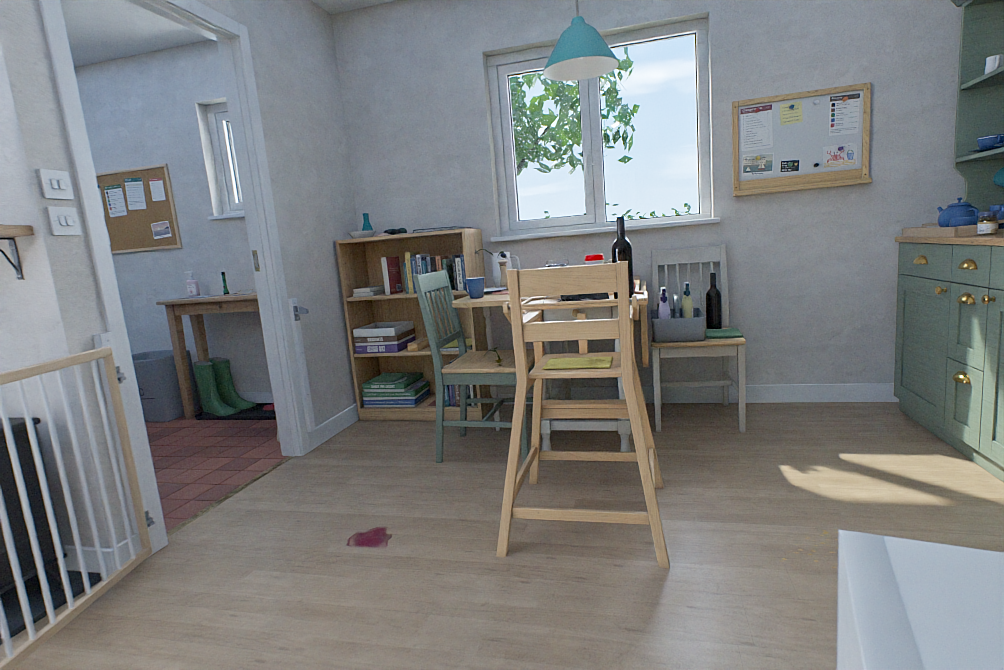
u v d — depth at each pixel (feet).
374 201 11.147
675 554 5.527
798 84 8.985
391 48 10.509
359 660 4.443
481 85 10.221
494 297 8.194
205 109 12.011
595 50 7.363
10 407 5.948
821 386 9.665
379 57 10.597
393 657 4.444
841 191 9.105
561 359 6.305
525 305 6.663
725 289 9.531
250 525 6.902
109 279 6.010
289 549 6.246
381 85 10.685
